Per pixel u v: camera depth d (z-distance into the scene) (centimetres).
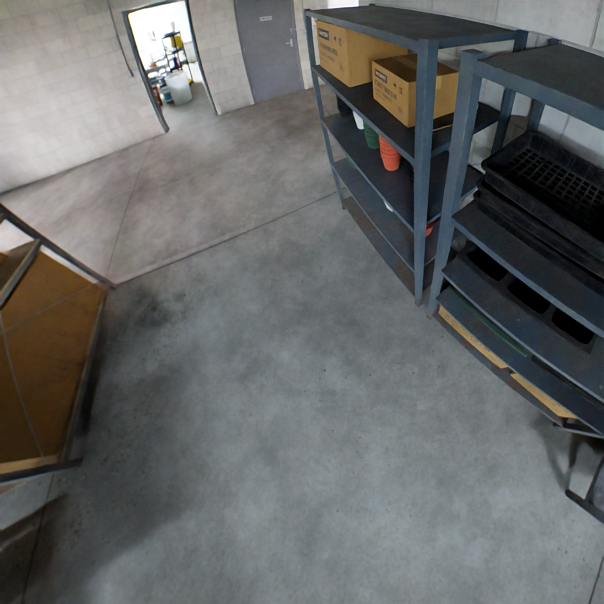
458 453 54.3
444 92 90.4
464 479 42.0
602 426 39.8
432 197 107.8
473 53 43.2
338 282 147.7
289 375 79.9
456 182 58.8
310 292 135.5
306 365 88.9
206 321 87.9
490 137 115.0
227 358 73.8
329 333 112.2
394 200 104.1
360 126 150.9
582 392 51.5
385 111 95.7
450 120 93.3
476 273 79.0
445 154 137.0
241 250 148.4
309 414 62.8
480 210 68.1
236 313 102.7
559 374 60.9
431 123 63.9
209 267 124.1
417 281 115.1
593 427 40.5
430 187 113.4
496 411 75.6
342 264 161.9
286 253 159.0
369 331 119.2
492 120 97.3
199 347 71.0
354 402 75.5
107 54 150.6
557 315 66.8
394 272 151.0
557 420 60.6
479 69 43.2
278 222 183.6
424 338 119.3
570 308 40.9
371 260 169.4
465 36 64.4
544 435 58.8
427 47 51.8
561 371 47.8
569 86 35.5
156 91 312.6
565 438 54.9
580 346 50.3
